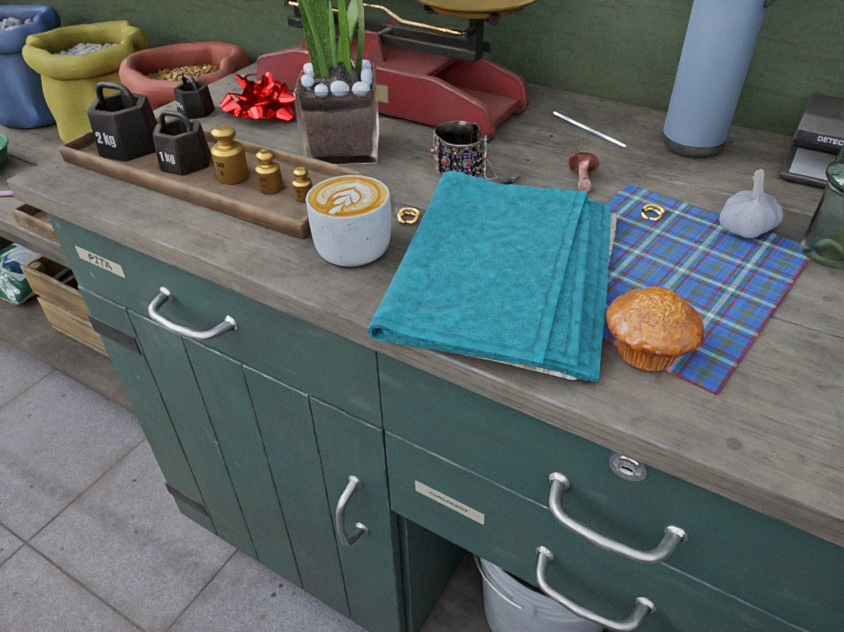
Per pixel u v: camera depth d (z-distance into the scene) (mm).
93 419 1658
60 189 825
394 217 765
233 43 1354
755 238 718
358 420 761
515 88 955
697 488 539
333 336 688
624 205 773
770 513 493
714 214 755
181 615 1279
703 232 728
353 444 798
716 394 549
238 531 1215
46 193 818
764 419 529
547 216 704
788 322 621
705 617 631
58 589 1323
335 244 663
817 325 614
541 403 556
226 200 759
